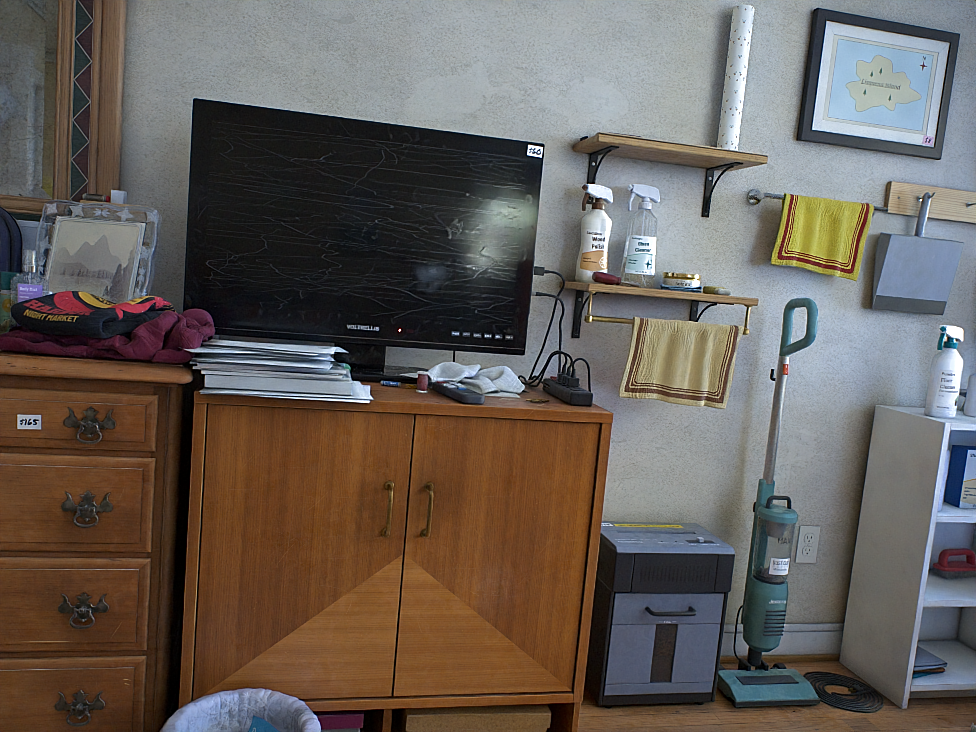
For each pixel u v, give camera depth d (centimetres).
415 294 186.8
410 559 162.5
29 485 145.1
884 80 229.0
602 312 221.6
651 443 229.8
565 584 170.6
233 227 176.3
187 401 166.2
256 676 158.7
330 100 199.3
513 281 191.4
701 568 207.7
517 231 190.1
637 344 201.6
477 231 188.1
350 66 199.3
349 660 162.4
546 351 219.6
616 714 206.6
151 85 190.2
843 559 248.8
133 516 149.7
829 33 223.3
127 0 186.8
